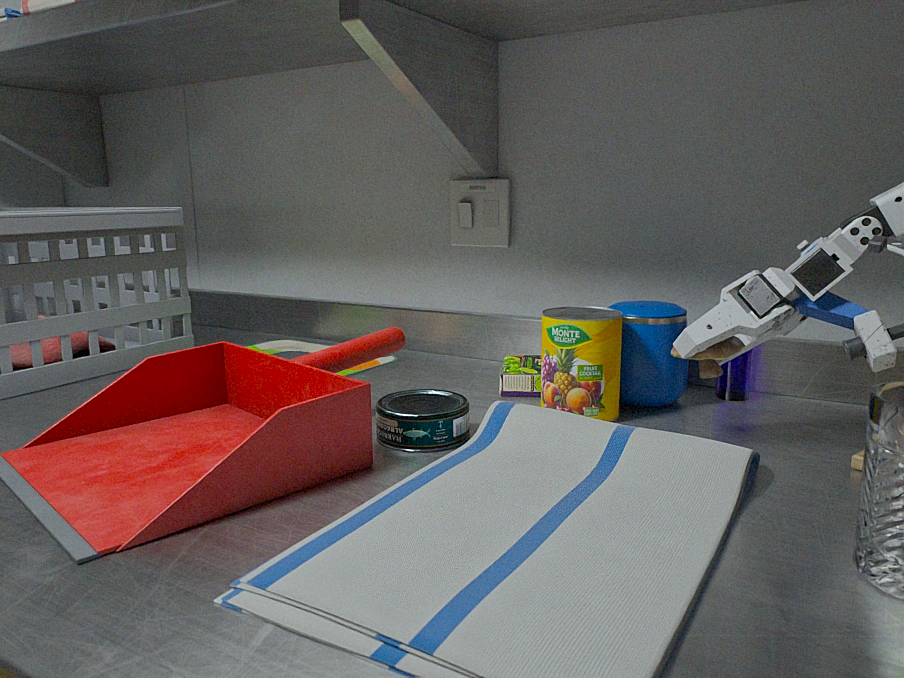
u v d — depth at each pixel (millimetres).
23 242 775
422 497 490
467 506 475
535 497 491
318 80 1017
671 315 685
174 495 508
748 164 748
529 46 847
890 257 698
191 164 1183
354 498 508
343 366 672
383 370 880
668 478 511
